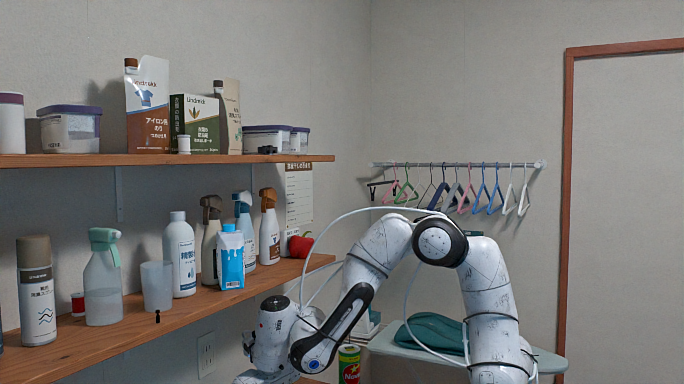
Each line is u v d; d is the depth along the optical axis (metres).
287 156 1.226
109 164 0.754
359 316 1.050
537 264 2.005
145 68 0.969
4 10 0.812
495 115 2.043
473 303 1.012
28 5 0.849
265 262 1.347
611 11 1.815
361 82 2.197
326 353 1.043
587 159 1.891
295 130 1.366
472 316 1.010
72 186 0.939
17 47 0.834
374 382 2.399
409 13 2.186
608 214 1.870
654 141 1.781
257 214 1.501
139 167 1.086
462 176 2.126
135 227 1.081
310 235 1.809
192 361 1.256
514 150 2.017
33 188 0.869
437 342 1.813
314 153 1.819
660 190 1.783
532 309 2.026
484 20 2.036
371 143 2.317
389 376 2.358
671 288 1.786
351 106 2.107
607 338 1.900
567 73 1.867
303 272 1.101
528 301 2.032
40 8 0.869
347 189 2.092
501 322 0.987
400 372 2.329
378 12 2.254
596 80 1.857
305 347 1.035
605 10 1.825
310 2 1.760
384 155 2.291
